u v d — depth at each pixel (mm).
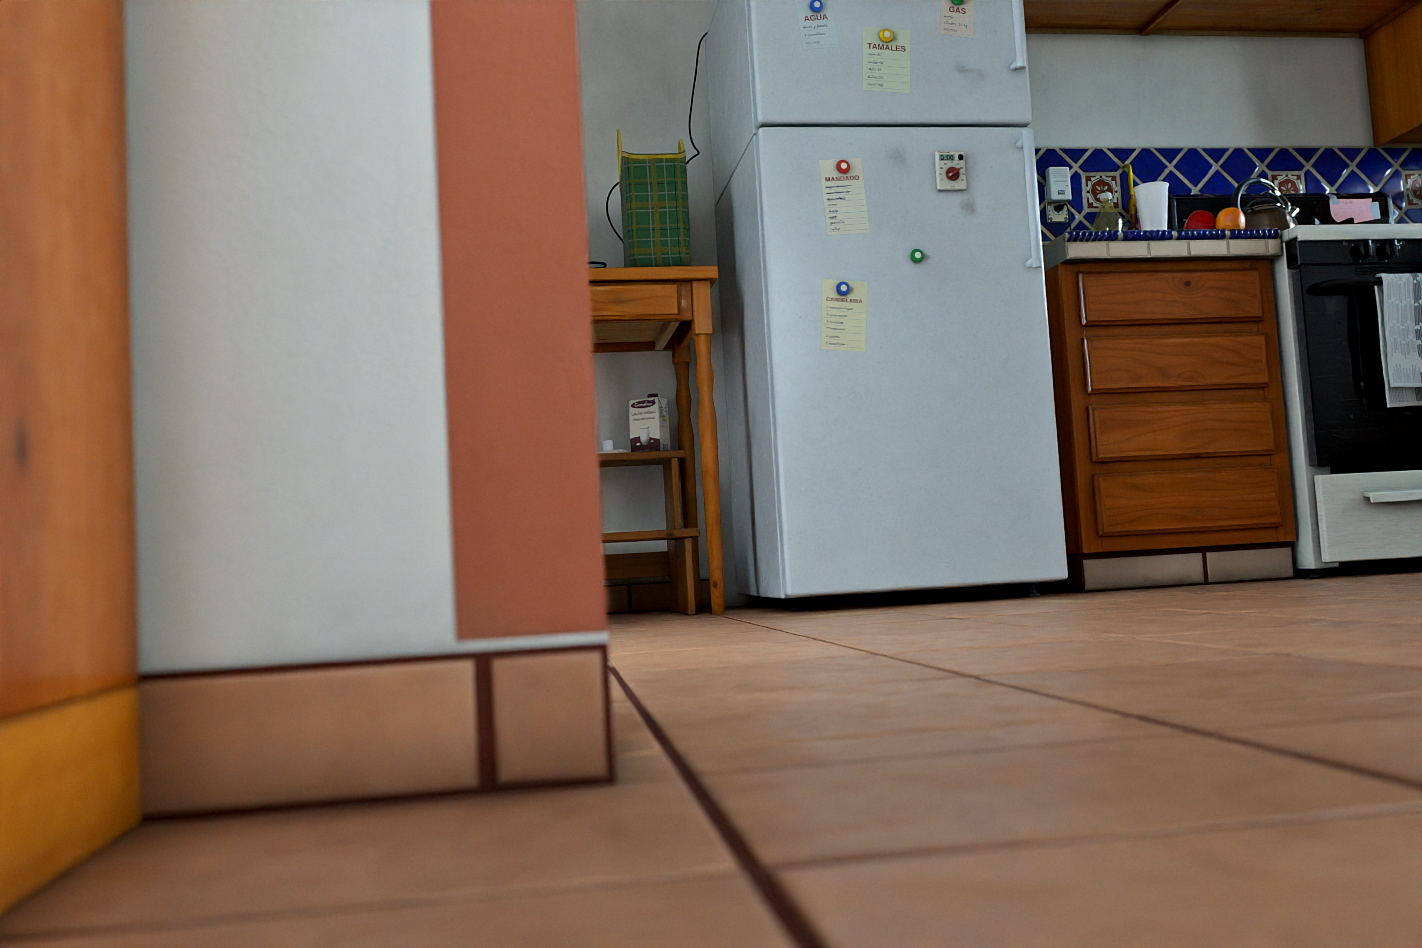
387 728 707
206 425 712
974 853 511
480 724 717
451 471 732
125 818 653
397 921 458
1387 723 785
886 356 2919
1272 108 3959
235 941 444
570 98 762
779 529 2909
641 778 740
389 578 722
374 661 710
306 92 737
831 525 2864
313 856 578
